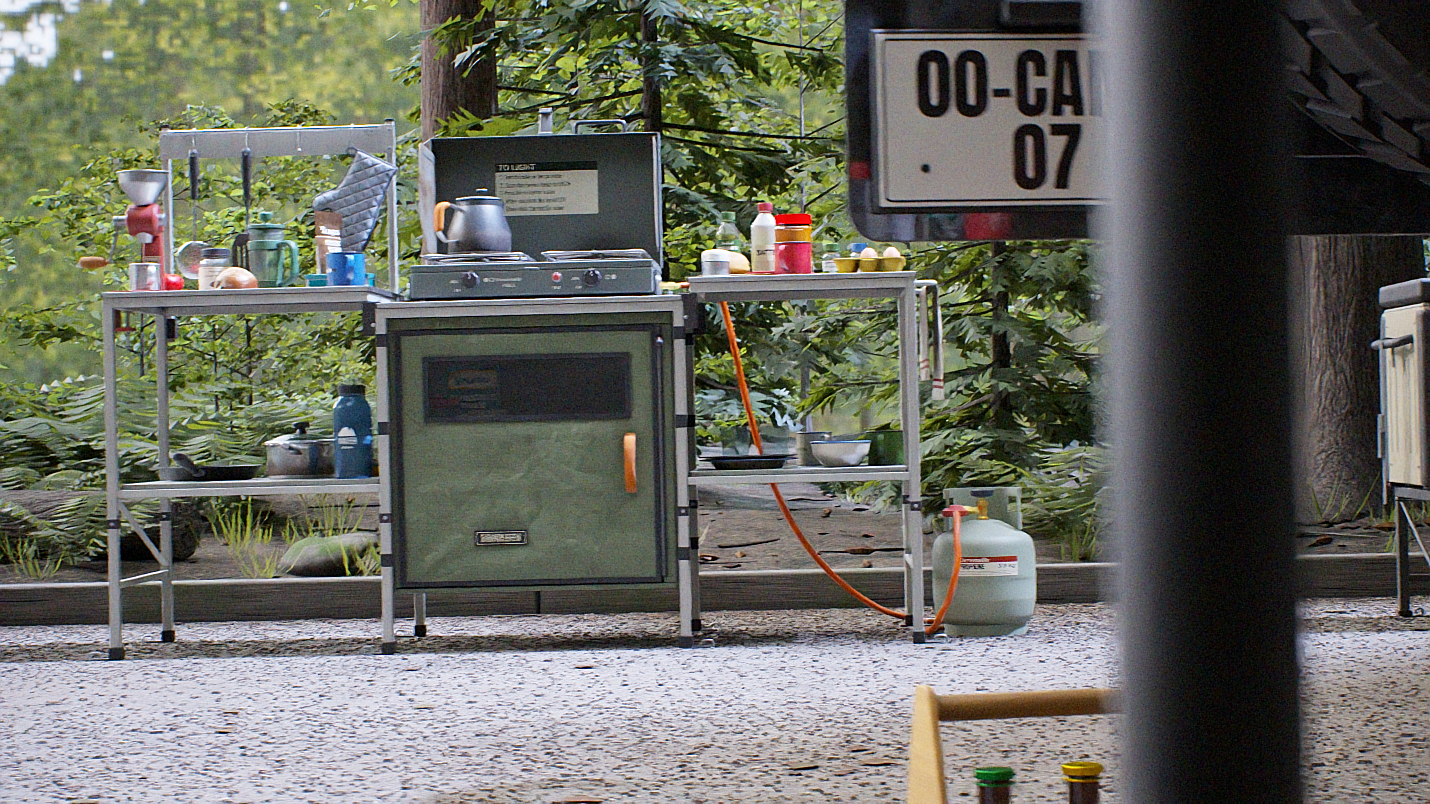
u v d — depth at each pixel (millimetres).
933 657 5381
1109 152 318
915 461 5734
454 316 5790
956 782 3551
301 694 4952
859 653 5530
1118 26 316
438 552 5783
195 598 6899
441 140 6230
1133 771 316
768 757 3844
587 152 6238
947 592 5787
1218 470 309
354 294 5784
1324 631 5762
